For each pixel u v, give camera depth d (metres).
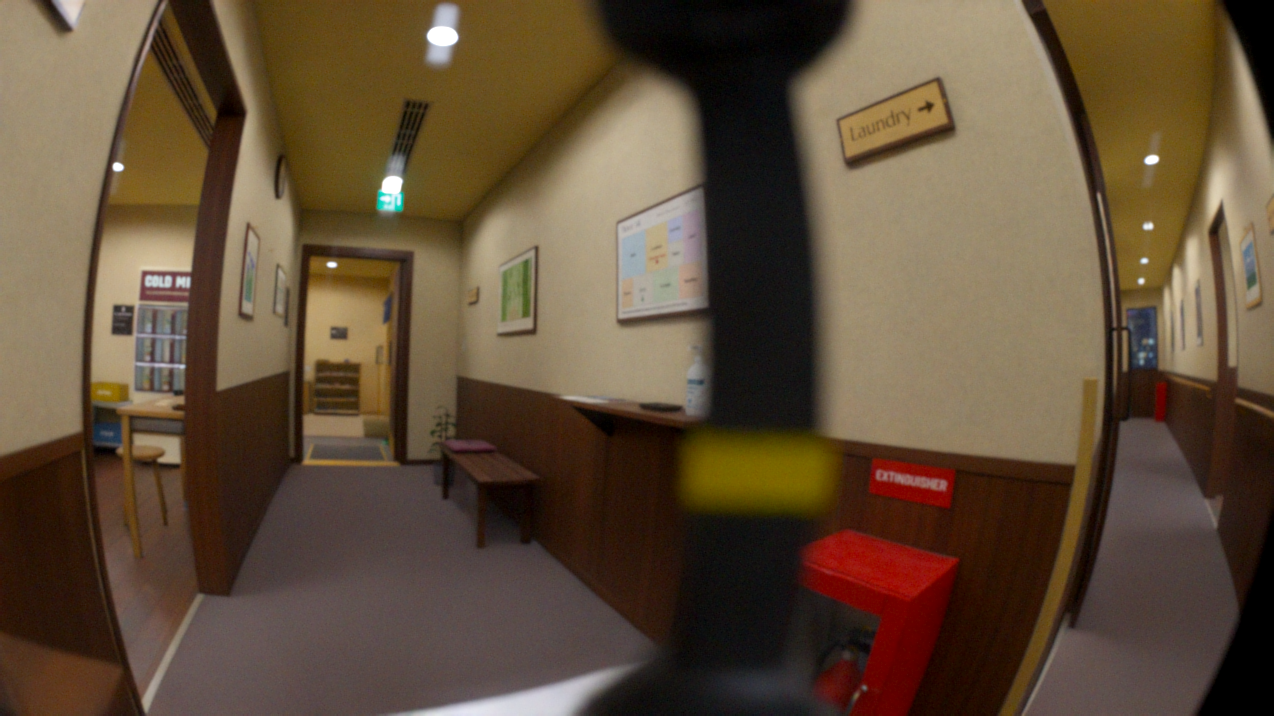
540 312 2.875
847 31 0.121
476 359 4.200
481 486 2.621
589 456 2.203
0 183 0.420
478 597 1.991
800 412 0.124
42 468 0.554
